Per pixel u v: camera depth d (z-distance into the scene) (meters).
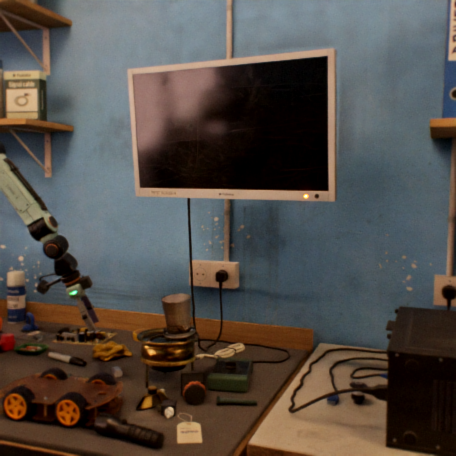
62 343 1.703
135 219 1.863
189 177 1.344
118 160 1.870
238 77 1.245
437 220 1.553
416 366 0.979
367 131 1.599
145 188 1.405
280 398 1.235
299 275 1.691
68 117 1.922
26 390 1.153
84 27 1.879
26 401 1.141
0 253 2.055
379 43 1.574
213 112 1.287
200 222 1.787
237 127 1.265
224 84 1.263
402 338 1.074
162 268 1.842
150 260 1.854
